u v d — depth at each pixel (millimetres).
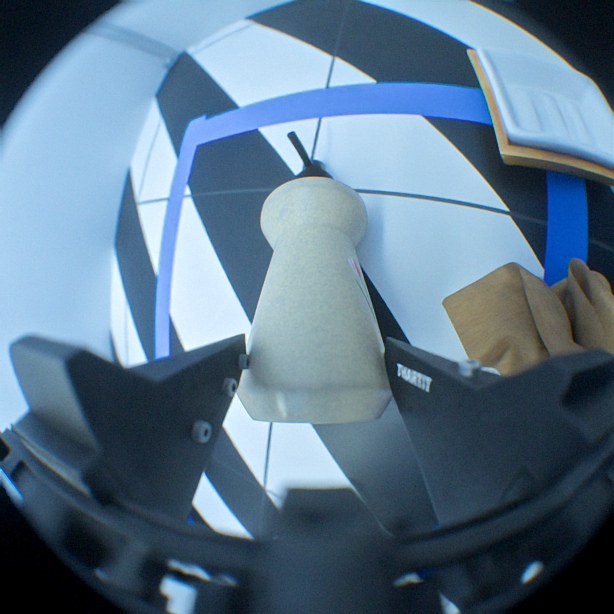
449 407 58
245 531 274
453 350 159
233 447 257
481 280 147
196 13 185
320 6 171
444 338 161
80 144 240
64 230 270
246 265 229
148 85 297
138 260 322
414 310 169
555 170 108
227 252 238
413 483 173
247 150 223
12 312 196
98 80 198
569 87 64
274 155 210
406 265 170
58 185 233
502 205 137
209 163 247
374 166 173
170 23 192
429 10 120
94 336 361
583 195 103
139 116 318
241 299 233
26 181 169
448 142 147
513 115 93
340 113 180
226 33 241
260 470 243
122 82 246
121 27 140
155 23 175
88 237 317
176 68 297
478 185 143
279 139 207
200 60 265
